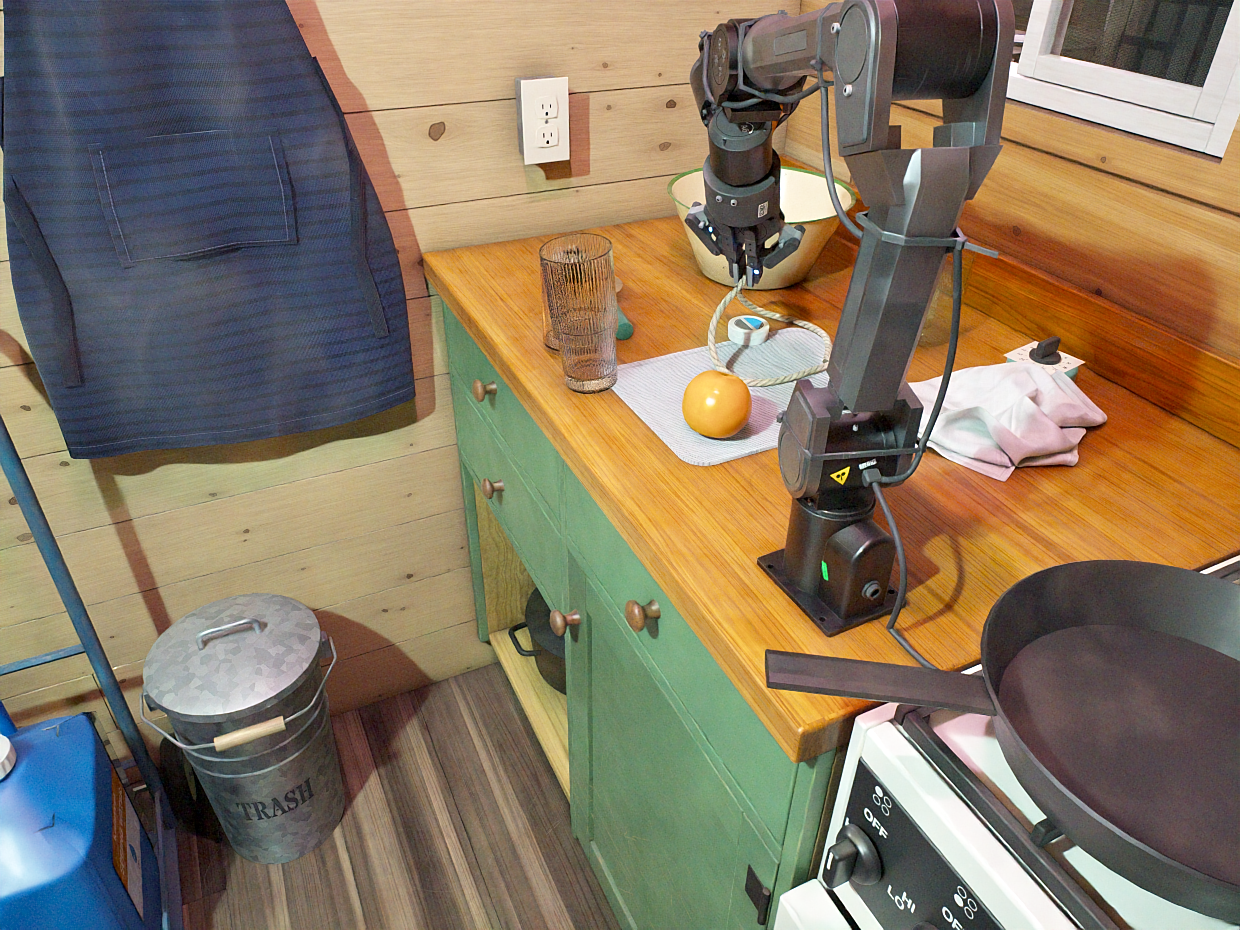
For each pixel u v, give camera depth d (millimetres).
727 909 905
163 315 1145
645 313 1173
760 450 903
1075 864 546
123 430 1229
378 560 1597
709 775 845
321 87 1105
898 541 640
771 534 795
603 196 1424
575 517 1031
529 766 1656
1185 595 634
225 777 1336
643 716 1001
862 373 599
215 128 1073
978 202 1180
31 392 1201
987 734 626
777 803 725
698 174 1314
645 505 827
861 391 610
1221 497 854
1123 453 914
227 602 1410
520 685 1673
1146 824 515
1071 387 979
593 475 875
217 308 1188
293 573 1532
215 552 1445
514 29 1234
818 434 628
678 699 872
